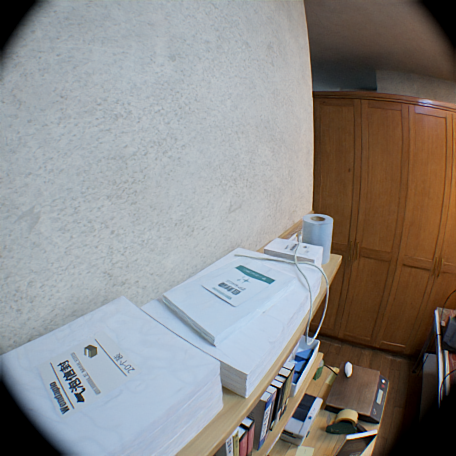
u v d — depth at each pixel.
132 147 0.356
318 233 0.589
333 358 2.148
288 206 0.882
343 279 2.191
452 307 1.464
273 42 0.674
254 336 0.322
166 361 0.235
